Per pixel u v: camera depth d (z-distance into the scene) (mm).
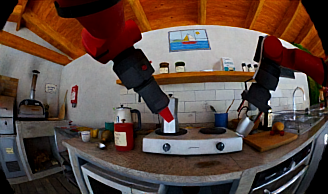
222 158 317
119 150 442
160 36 1061
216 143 364
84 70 1356
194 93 916
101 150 419
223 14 949
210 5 869
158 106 236
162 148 415
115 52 196
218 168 257
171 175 260
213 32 909
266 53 172
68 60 1630
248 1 564
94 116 1209
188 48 961
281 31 582
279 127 302
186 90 937
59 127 848
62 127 925
